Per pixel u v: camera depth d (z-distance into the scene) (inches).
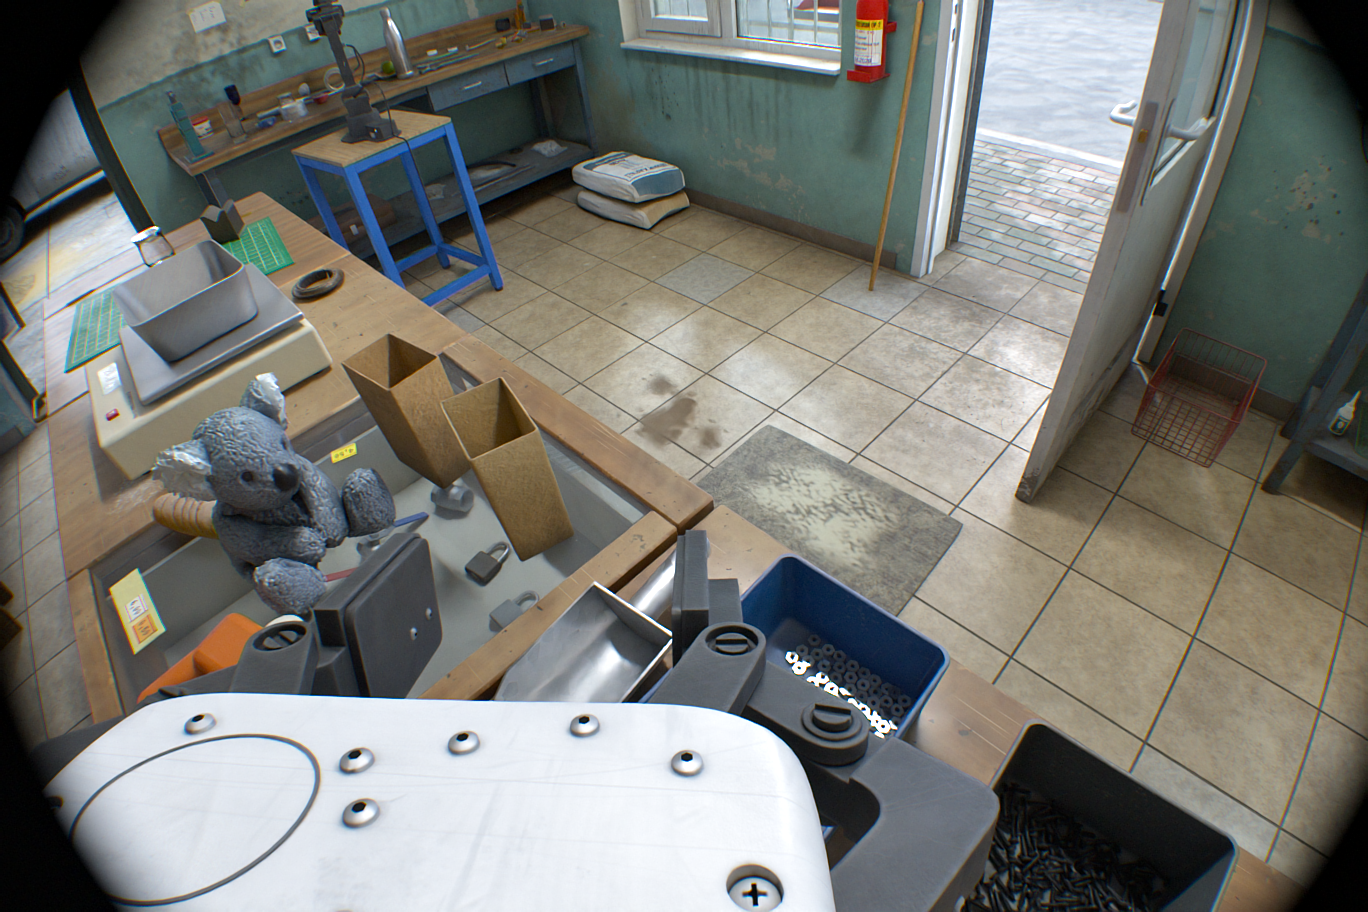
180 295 36.17
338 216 117.58
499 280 114.20
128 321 29.75
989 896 15.60
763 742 3.10
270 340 33.86
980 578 64.23
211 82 100.30
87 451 33.64
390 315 40.41
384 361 28.02
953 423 80.53
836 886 2.89
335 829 2.36
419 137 92.21
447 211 123.06
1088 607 60.56
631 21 120.63
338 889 2.08
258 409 23.36
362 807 2.43
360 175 127.59
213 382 31.81
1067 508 69.36
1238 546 63.25
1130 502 69.01
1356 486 66.61
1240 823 44.75
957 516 70.08
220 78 101.06
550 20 121.84
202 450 21.49
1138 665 55.72
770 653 21.45
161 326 30.11
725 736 3.13
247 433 22.22
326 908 2.00
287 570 23.33
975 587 63.55
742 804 2.68
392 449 29.87
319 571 24.83
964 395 84.08
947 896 2.91
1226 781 47.32
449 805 2.55
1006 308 97.53
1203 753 49.29
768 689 4.23
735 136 116.41
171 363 31.79
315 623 5.00
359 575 5.14
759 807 2.67
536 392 33.12
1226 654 55.17
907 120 91.39
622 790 2.71
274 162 114.54
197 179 103.50
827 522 70.71
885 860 3.02
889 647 19.24
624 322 104.06
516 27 132.79
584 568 24.84
